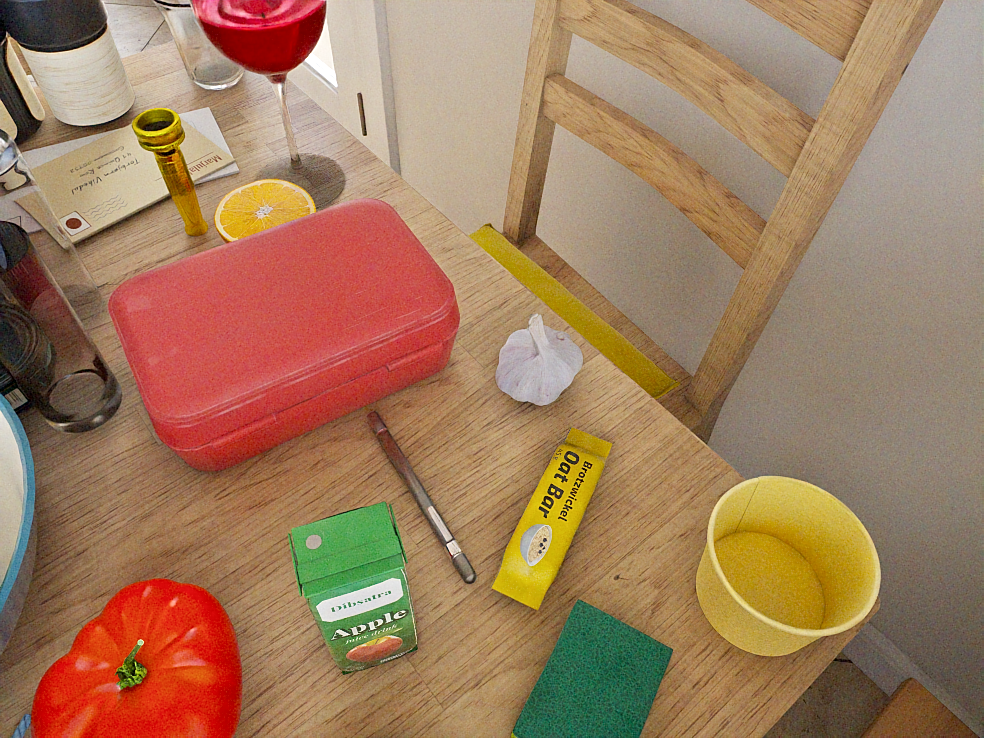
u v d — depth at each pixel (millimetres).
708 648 425
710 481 491
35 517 391
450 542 450
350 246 513
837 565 426
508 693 407
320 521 338
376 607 347
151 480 482
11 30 632
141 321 467
